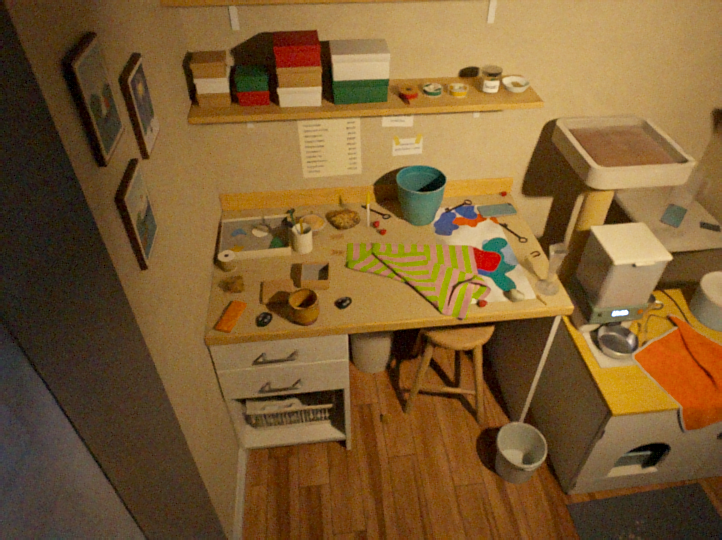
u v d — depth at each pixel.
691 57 1.845
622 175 1.646
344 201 2.042
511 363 2.165
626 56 1.812
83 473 1.244
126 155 1.008
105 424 1.198
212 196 1.832
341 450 2.100
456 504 1.947
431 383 2.343
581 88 1.870
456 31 1.684
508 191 2.110
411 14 1.633
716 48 1.834
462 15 1.654
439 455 2.090
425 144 1.939
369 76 1.563
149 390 1.138
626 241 1.650
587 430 1.767
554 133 1.884
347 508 1.930
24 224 0.832
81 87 0.792
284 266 1.775
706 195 2.123
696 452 1.856
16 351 1.004
